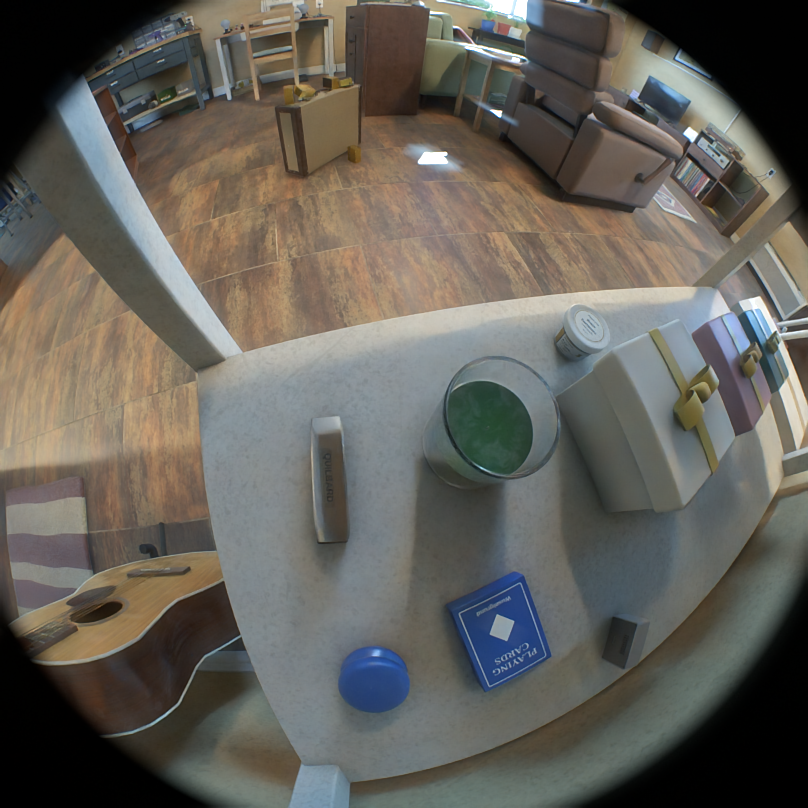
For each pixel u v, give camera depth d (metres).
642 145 0.860
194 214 1.073
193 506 0.684
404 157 1.290
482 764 0.157
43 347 0.794
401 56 1.107
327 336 0.293
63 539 0.559
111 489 0.661
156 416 0.757
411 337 0.299
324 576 0.219
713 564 0.225
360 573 0.222
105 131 0.073
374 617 0.210
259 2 1.034
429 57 1.185
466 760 0.170
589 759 0.108
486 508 0.247
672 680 0.146
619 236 1.242
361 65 1.180
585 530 0.243
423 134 1.428
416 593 0.219
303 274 0.961
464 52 1.148
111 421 0.733
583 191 1.172
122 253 0.127
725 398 0.222
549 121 1.066
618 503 0.229
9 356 0.755
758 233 0.254
